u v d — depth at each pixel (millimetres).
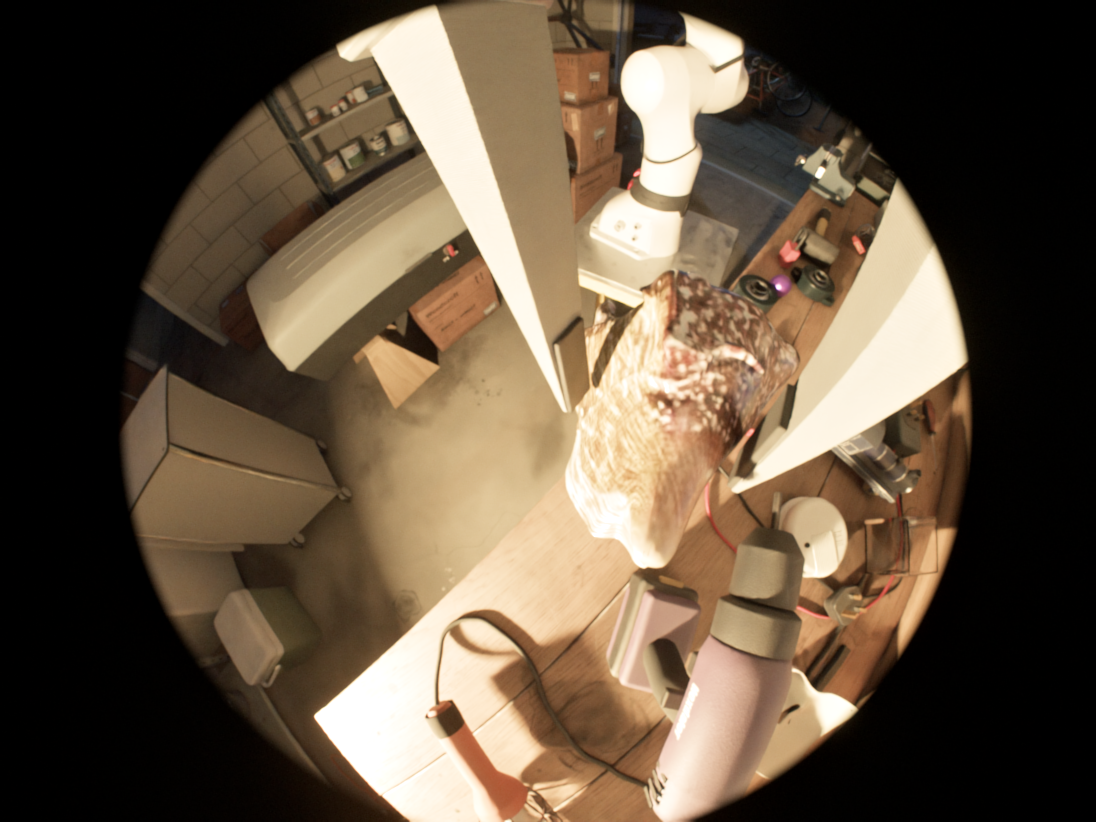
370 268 846
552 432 1344
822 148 521
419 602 1107
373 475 1331
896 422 318
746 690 105
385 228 836
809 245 465
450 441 1366
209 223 1238
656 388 74
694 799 84
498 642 307
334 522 1256
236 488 755
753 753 88
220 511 740
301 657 949
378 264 857
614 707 269
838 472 341
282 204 1576
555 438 1332
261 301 784
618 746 249
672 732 122
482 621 312
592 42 1597
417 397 1466
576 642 303
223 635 758
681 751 106
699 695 120
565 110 1044
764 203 1945
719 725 102
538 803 223
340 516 1265
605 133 1200
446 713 237
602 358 100
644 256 583
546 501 366
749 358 66
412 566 1165
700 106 311
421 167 978
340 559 1189
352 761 243
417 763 247
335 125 1449
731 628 129
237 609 803
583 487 94
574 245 65
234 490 752
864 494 324
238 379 1671
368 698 282
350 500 1292
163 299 1225
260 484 833
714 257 585
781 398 54
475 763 213
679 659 208
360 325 952
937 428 339
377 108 1556
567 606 318
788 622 114
